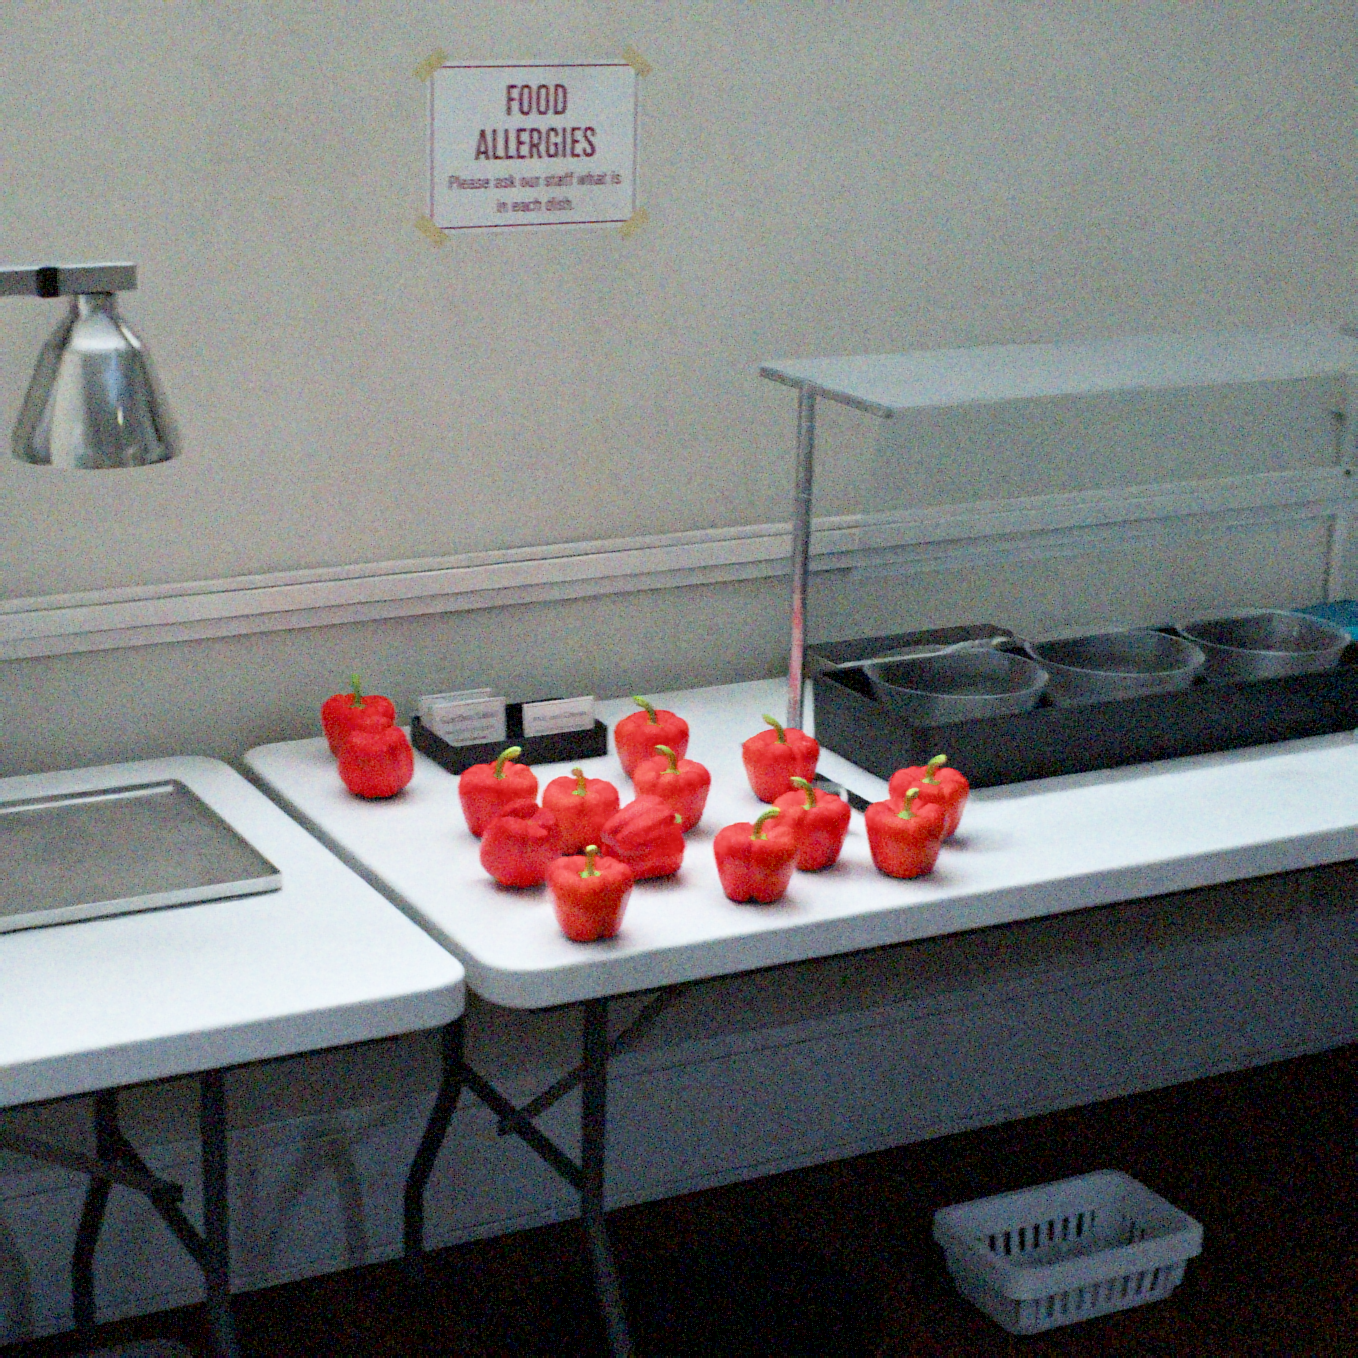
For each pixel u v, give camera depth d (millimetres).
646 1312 3287
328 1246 3577
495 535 3436
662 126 3397
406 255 3284
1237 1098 4165
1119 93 3702
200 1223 3480
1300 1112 4124
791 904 2832
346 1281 3567
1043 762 3227
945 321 3667
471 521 3416
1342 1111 4131
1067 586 3879
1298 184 3885
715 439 3549
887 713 3184
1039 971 4040
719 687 3562
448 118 3262
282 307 3228
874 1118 3950
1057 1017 4063
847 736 3272
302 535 3315
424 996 2603
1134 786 3222
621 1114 3740
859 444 3654
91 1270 3277
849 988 3884
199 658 3294
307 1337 3431
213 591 3265
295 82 3165
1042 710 3209
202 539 3256
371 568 3353
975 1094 4027
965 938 3959
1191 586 3985
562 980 2671
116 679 3252
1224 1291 3600
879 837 2892
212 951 2673
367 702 3244
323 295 3248
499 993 2667
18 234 3061
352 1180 3568
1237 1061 4253
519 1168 3685
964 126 3602
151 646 3261
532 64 3294
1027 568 3838
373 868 2909
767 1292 3341
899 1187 3858
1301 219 3904
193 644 3286
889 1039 3925
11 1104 2435
